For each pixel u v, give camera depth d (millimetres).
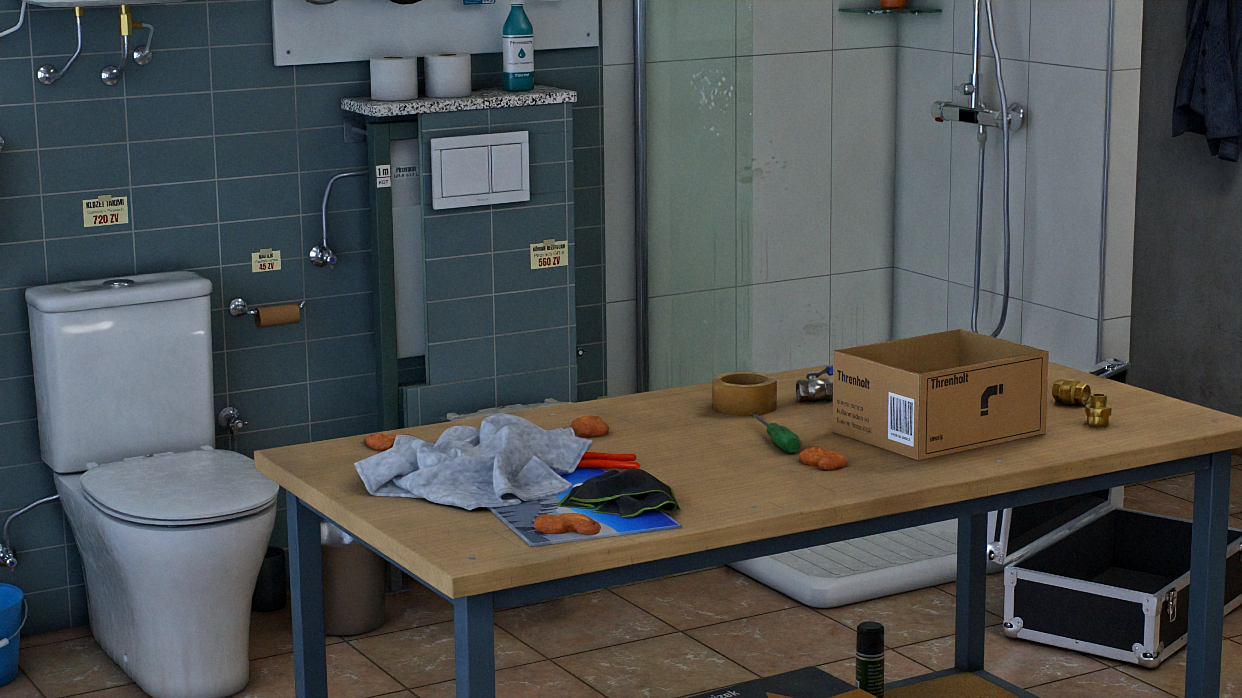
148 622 4554
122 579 4571
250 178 5057
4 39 4724
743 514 3002
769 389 3527
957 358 3532
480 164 5109
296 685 3412
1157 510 5831
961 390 3278
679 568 2977
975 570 4021
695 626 5006
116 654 4794
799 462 3251
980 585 4034
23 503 4932
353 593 4946
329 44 5074
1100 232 5282
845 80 5831
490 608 2835
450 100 5059
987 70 5577
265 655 4858
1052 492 3289
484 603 2829
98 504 4515
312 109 5101
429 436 3419
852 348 3405
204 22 4936
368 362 5291
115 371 4792
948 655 4809
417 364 5357
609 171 5525
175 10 4898
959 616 4058
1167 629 4743
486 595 2829
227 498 4455
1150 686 4620
